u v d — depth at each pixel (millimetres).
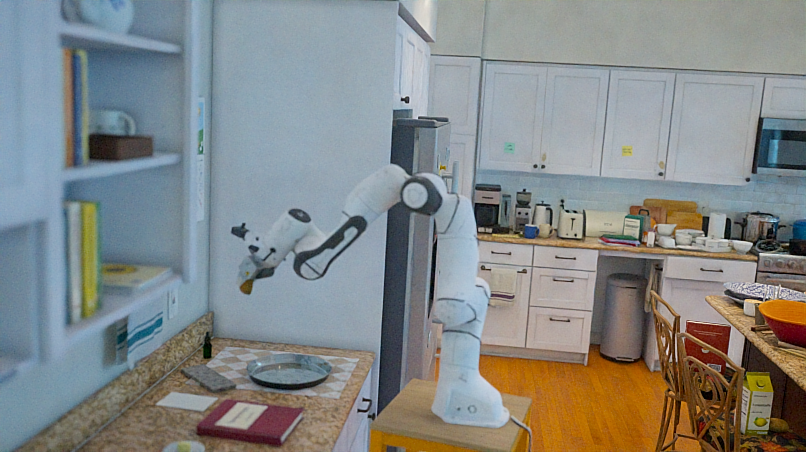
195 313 2723
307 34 2649
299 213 2209
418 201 2048
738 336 5334
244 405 2179
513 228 5702
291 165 2727
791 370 2869
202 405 2224
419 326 2805
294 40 2658
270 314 2824
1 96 1070
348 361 2670
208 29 2649
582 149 5573
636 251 5314
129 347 2060
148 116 1779
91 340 1999
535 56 5486
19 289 1204
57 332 1250
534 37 5467
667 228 5617
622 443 4261
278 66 2678
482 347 5669
